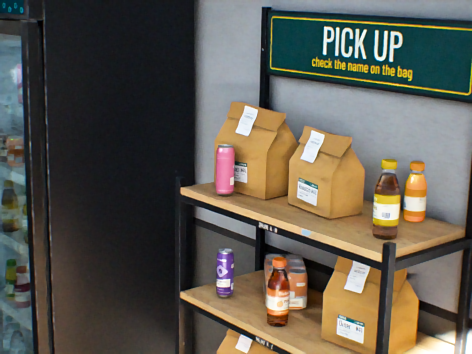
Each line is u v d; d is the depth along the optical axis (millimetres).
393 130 2431
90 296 2991
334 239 2125
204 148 3166
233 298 2663
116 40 2857
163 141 3073
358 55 2447
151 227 3113
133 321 3142
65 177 2829
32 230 2793
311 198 2353
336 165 2279
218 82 3045
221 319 2560
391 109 2426
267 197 2500
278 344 2357
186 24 3039
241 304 2614
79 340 2995
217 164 2515
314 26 2572
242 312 2549
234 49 2949
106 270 3016
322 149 2347
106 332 3068
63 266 2892
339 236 2142
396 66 2342
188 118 3129
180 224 2664
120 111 2924
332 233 2168
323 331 2356
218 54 3023
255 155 2500
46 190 2807
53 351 2941
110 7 2816
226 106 3028
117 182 2974
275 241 2914
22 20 2660
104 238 2983
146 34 2933
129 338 3145
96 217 2944
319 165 2330
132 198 3031
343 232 2179
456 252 2311
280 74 2724
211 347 3307
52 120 2755
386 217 2100
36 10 2639
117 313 3085
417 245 2096
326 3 2571
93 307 3009
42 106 2733
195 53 3131
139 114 2980
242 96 2949
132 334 3151
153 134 3038
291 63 2675
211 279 3244
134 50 2913
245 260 3061
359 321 2253
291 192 2439
